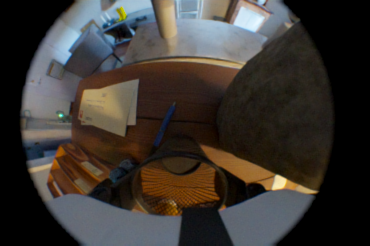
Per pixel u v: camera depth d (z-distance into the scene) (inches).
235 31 10.57
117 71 6.48
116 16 25.98
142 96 6.05
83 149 5.89
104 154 6.09
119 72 6.45
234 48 10.34
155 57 11.16
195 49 10.78
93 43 19.80
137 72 6.25
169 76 6.00
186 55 10.80
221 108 4.13
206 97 5.70
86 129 6.47
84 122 6.41
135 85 6.07
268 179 4.71
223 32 10.72
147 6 24.63
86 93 6.55
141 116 5.97
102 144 6.16
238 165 5.21
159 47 11.28
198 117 5.65
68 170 3.31
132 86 6.09
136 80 6.10
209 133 5.56
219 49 10.51
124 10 23.50
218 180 2.39
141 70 6.24
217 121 4.93
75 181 2.93
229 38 10.54
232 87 2.99
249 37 10.26
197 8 24.84
